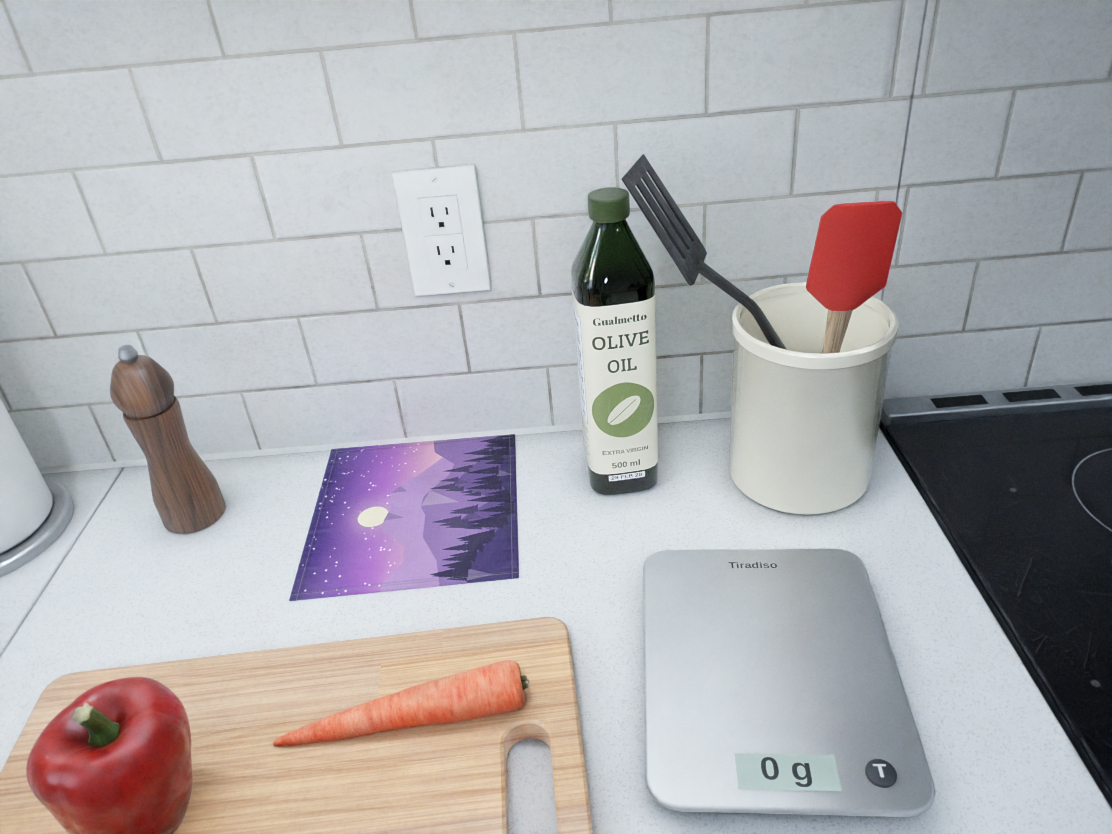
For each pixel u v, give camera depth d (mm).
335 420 842
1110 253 769
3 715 611
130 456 858
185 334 783
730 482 768
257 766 538
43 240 728
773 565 652
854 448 686
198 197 712
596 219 637
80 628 678
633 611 648
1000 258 768
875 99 685
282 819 506
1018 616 610
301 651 614
